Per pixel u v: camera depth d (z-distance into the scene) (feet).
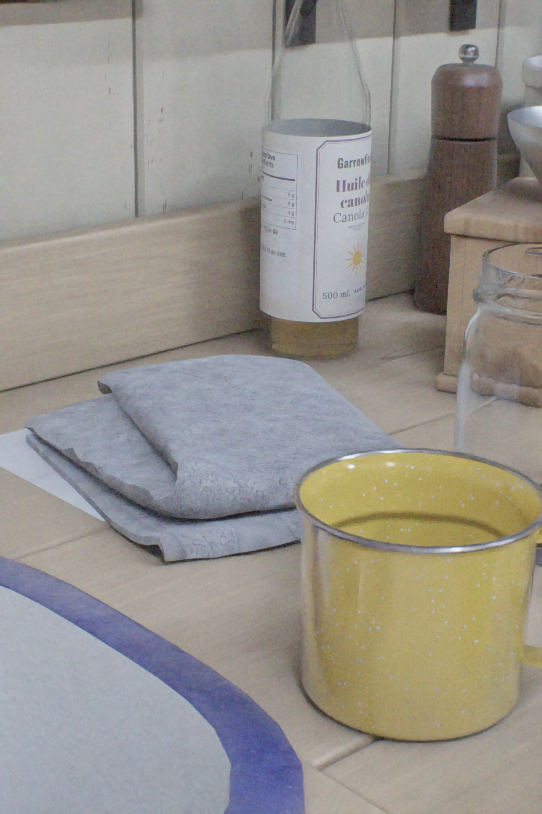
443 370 3.049
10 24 2.756
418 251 3.574
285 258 3.018
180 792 1.844
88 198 2.977
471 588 1.689
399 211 3.492
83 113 2.915
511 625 1.749
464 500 1.924
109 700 1.953
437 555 1.660
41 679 2.064
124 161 3.012
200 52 3.068
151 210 3.091
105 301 2.982
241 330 3.254
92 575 2.159
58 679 2.035
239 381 2.639
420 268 3.430
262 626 2.025
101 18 2.885
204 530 2.215
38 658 2.063
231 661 1.936
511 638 1.758
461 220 2.796
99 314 2.980
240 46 3.134
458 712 1.747
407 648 1.709
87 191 2.971
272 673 1.909
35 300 2.868
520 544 1.706
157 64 3.003
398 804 1.650
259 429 2.423
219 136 3.160
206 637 1.994
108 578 2.151
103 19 2.889
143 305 3.050
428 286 3.410
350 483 1.912
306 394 2.574
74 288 2.922
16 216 2.875
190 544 2.192
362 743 1.772
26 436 2.629
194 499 2.193
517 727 1.800
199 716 1.793
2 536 2.277
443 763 1.726
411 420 2.775
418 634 1.702
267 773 1.674
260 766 1.686
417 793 1.670
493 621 1.722
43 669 2.058
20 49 2.784
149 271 3.037
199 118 3.111
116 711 1.944
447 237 3.353
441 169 3.323
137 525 2.266
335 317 3.052
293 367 2.801
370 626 1.715
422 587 1.680
